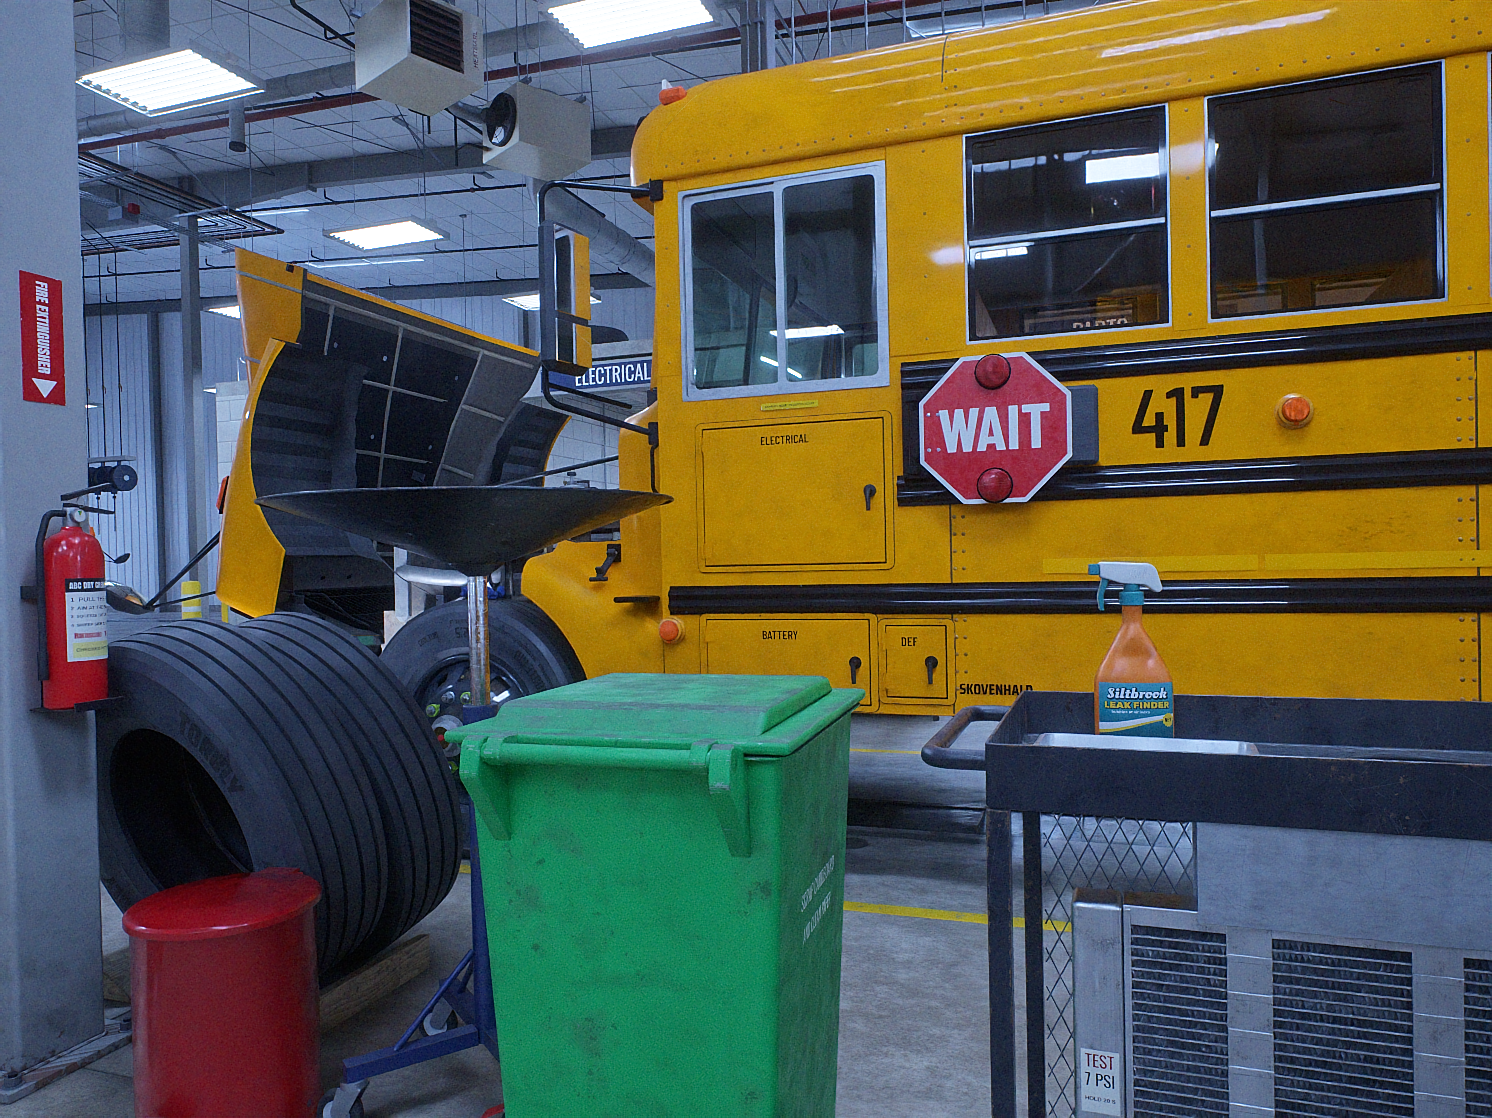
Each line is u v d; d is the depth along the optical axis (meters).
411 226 11.316
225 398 9.962
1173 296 2.969
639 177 3.550
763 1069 1.381
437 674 4.033
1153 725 1.394
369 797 2.470
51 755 2.361
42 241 2.362
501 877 1.483
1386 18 2.780
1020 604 3.113
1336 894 1.022
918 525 3.235
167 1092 1.944
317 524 4.541
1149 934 1.101
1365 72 2.798
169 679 2.344
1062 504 3.086
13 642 2.283
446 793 2.730
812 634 3.354
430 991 2.737
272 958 2.013
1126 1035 1.105
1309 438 2.861
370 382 5.546
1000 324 5.455
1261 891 1.046
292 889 2.137
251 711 2.335
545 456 6.415
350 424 4.670
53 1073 2.293
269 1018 2.006
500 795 1.447
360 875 2.457
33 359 2.335
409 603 4.820
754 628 3.422
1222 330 2.929
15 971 2.278
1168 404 2.981
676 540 3.517
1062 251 5.301
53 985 2.357
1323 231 4.919
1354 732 1.405
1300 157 4.614
